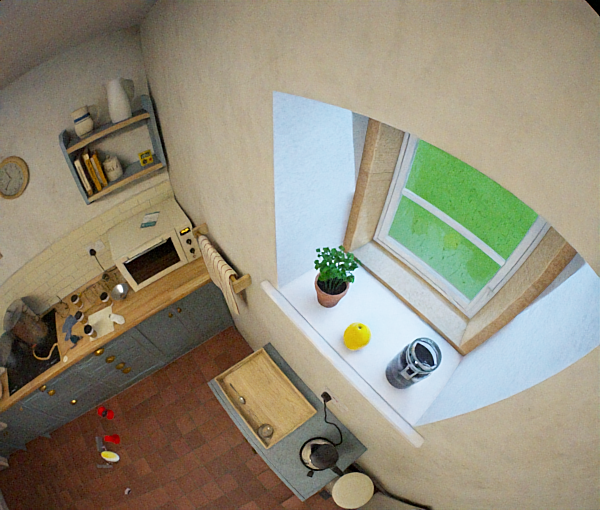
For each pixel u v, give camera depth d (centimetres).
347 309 77.3
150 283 152.3
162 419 169.0
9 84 33.0
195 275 158.0
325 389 94.5
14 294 100.3
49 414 113.5
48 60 44.7
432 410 51.4
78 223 122.7
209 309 185.9
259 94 38.5
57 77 57.0
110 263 158.2
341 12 17.9
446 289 71.7
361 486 109.4
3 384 79.2
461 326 67.6
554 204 13.1
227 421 175.0
